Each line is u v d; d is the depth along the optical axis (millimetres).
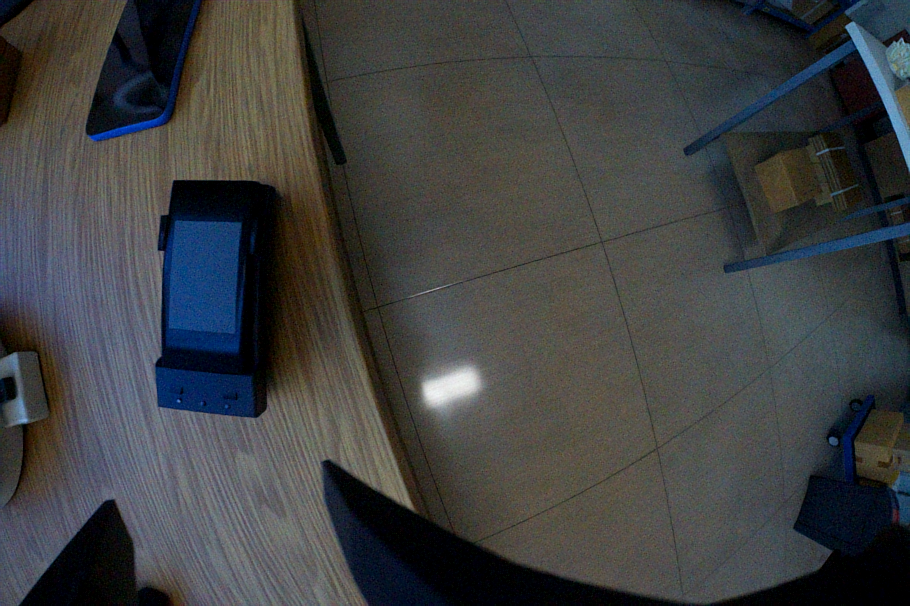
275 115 178
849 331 1594
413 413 934
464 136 1067
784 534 1284
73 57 137
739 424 1239
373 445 174
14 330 116
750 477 1236
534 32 1198
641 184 1226
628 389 1112
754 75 1607
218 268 131
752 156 1139
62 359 127
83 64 140
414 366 951
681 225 1256
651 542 1077
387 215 978
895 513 904
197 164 163
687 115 1358
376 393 179
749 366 1285
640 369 1132
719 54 1528
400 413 926
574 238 1121
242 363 134
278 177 176
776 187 1071
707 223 1299
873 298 1763
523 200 1091
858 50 539
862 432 1277
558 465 1021
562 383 1054
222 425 154
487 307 1022
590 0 1312
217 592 137
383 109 1009
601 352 1100
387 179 989
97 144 144
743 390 1262
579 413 1058
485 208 1055
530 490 990
